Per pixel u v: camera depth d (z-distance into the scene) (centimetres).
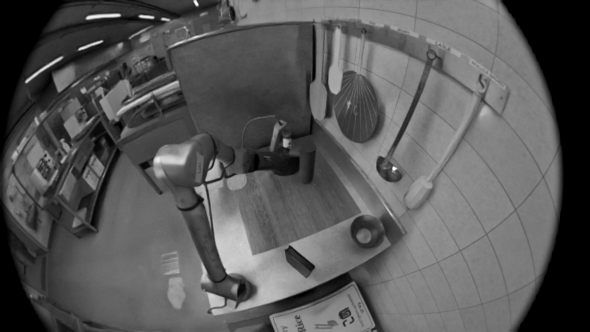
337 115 61.9
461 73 16.1
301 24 50.2
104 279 96.7
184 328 84.6
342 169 74.9
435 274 33.6
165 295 100.6
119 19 133.3
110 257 114.7
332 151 78.7
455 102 20.9
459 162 24.2
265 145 91.5
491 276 13.2
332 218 62.0
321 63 56.2
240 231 61.2
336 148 74.3
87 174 138.4
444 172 29.1
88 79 259.9
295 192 70.4
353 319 66.6
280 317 73.7
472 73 13.6
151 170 193.6
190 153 21.8
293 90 72.8
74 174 113.0
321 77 60.7
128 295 93.3
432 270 35.0
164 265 118.3
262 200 68.9
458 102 20.1
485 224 18.0
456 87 19.1
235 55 53.1
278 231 60.3
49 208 110.4
